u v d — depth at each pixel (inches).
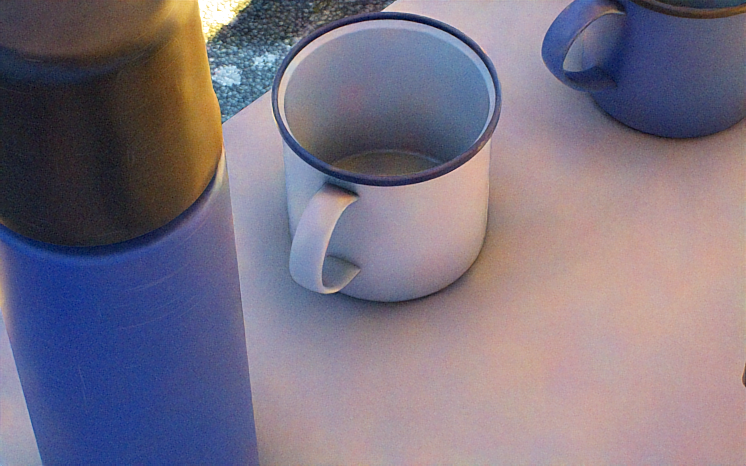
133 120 20.00
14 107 19.68
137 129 20.12
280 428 28.96
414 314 30.28
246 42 74.98
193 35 20.28
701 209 31.56
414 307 30.37
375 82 31.03
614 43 31.51
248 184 32.03
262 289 30.64
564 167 32.17
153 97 19.99
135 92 19.76
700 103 31.76
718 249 31.02
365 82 30.99
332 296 30.53
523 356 29.74
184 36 20.02
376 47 30.42
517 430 28.88
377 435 28.86
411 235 29.09
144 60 19.59
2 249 21.75
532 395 29.28
